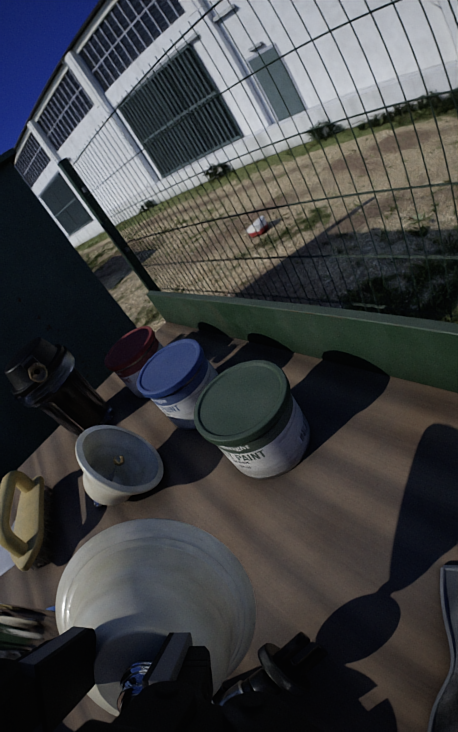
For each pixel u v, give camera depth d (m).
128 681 0.070
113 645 0.082
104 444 0.394
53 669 0.060
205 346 0.567
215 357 0.526
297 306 0.372
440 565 0.177
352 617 0.182
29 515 0.392
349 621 0.181
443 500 0.211
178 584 0.112
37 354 0.446
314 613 0.197
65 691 0.060
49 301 0.857
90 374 0.965
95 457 0.383
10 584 0.349
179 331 0.660
